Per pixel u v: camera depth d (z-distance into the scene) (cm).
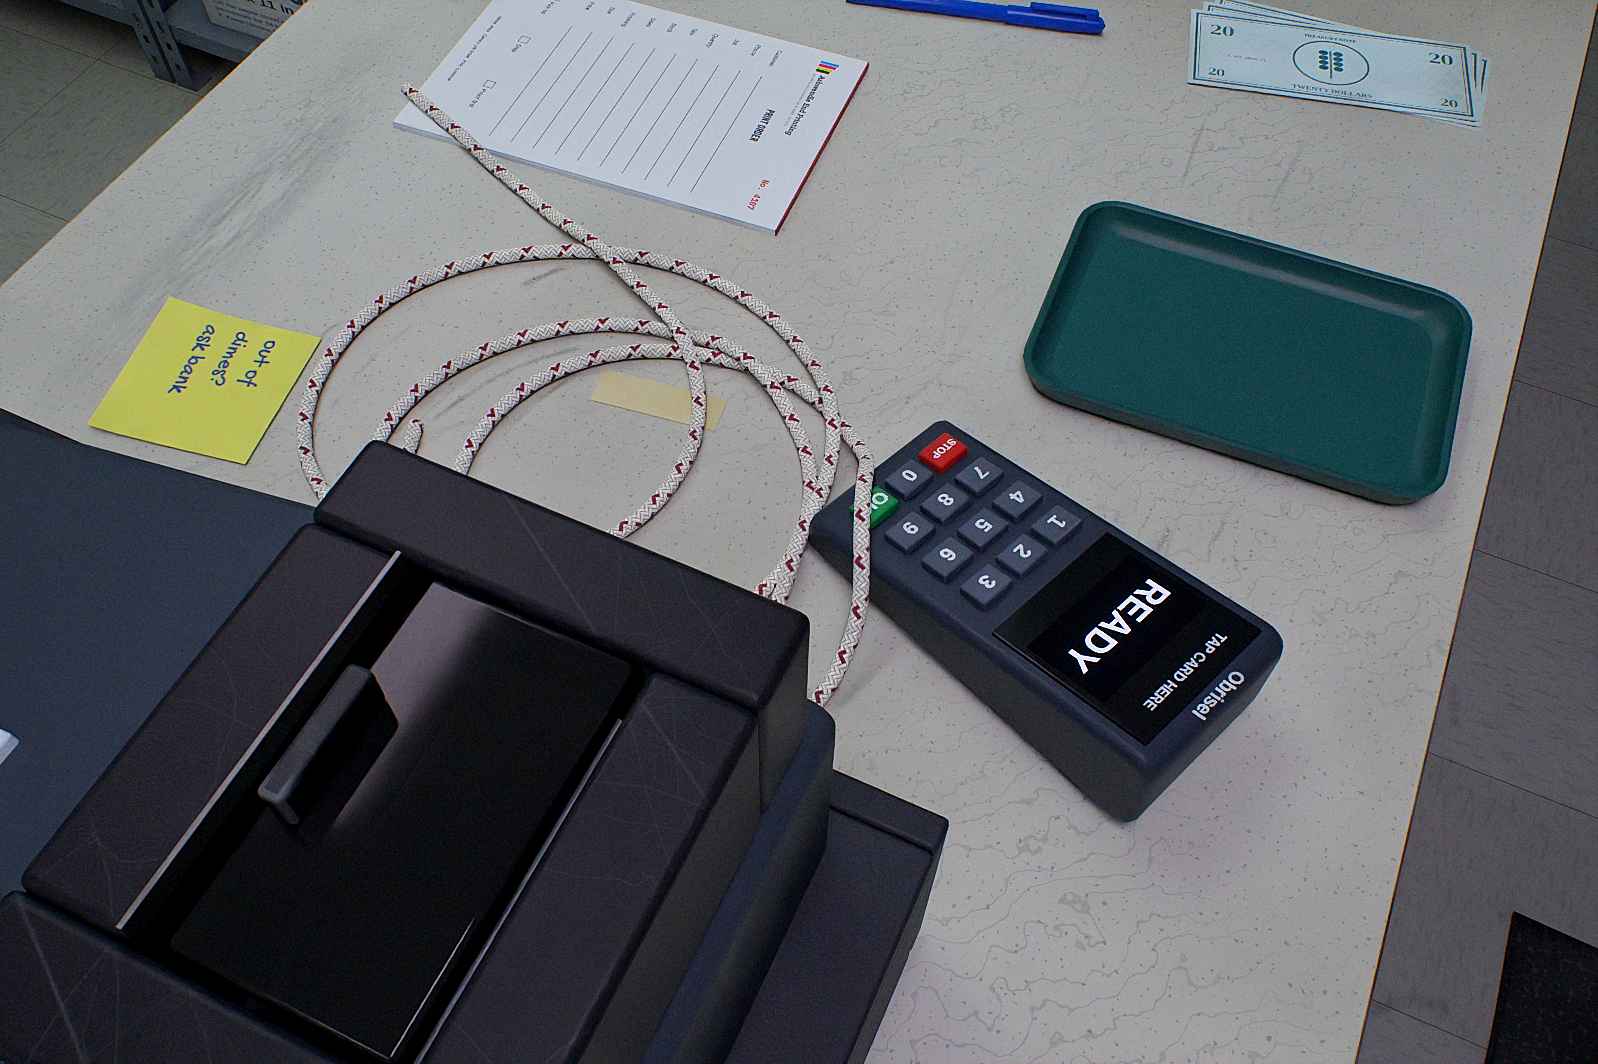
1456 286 68.2
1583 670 164.5
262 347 64.7
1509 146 74.0
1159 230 68.8
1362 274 66.5
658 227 69.6
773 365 64.7
